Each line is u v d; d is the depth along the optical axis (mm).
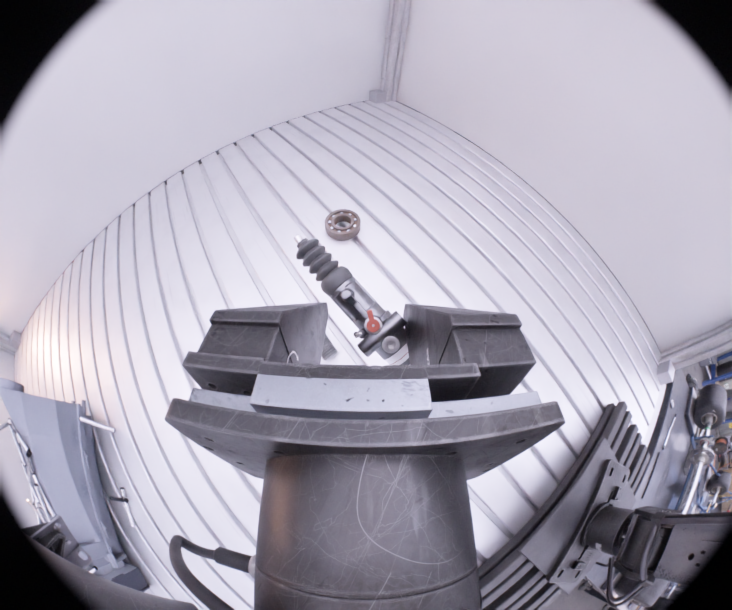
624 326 346
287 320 78
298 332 91
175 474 206
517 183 462
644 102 136
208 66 255
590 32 114
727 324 136
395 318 145
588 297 356
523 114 360
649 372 310
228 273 316
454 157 472
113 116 187
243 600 135
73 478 99
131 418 216
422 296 325
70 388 200
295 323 87
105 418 203
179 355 268
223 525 184
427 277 337
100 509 119
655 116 135
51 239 213
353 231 340
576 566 122
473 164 472
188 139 369
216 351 62
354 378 55
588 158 309
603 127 240
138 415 220
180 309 288
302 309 97
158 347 263
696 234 171
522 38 221
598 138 263
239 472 223
